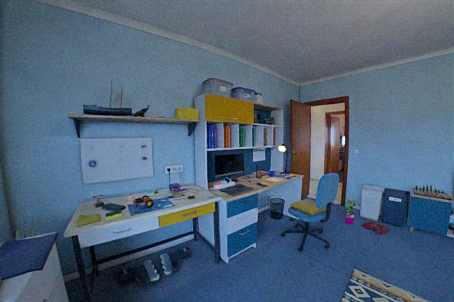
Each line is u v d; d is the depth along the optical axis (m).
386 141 2.358
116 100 1.464
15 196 1.022
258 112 2.688
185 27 1.638
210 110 1.809
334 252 1.668
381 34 1.602
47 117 1.135
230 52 2.232
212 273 1.460
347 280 1.277
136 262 1.551
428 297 1.012
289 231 2.028
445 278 1.144
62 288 0.739
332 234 2.024
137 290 1.217
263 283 1.329
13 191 1.014
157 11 1.368
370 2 1.198
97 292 1.154
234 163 2.253
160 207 1.279
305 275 1.387
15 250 0.583
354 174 2.770
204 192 1.706
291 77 3.167
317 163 4.956
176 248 1.835
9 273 0.465
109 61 1.393
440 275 1.180
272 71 2.874
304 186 3.411
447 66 1.732
